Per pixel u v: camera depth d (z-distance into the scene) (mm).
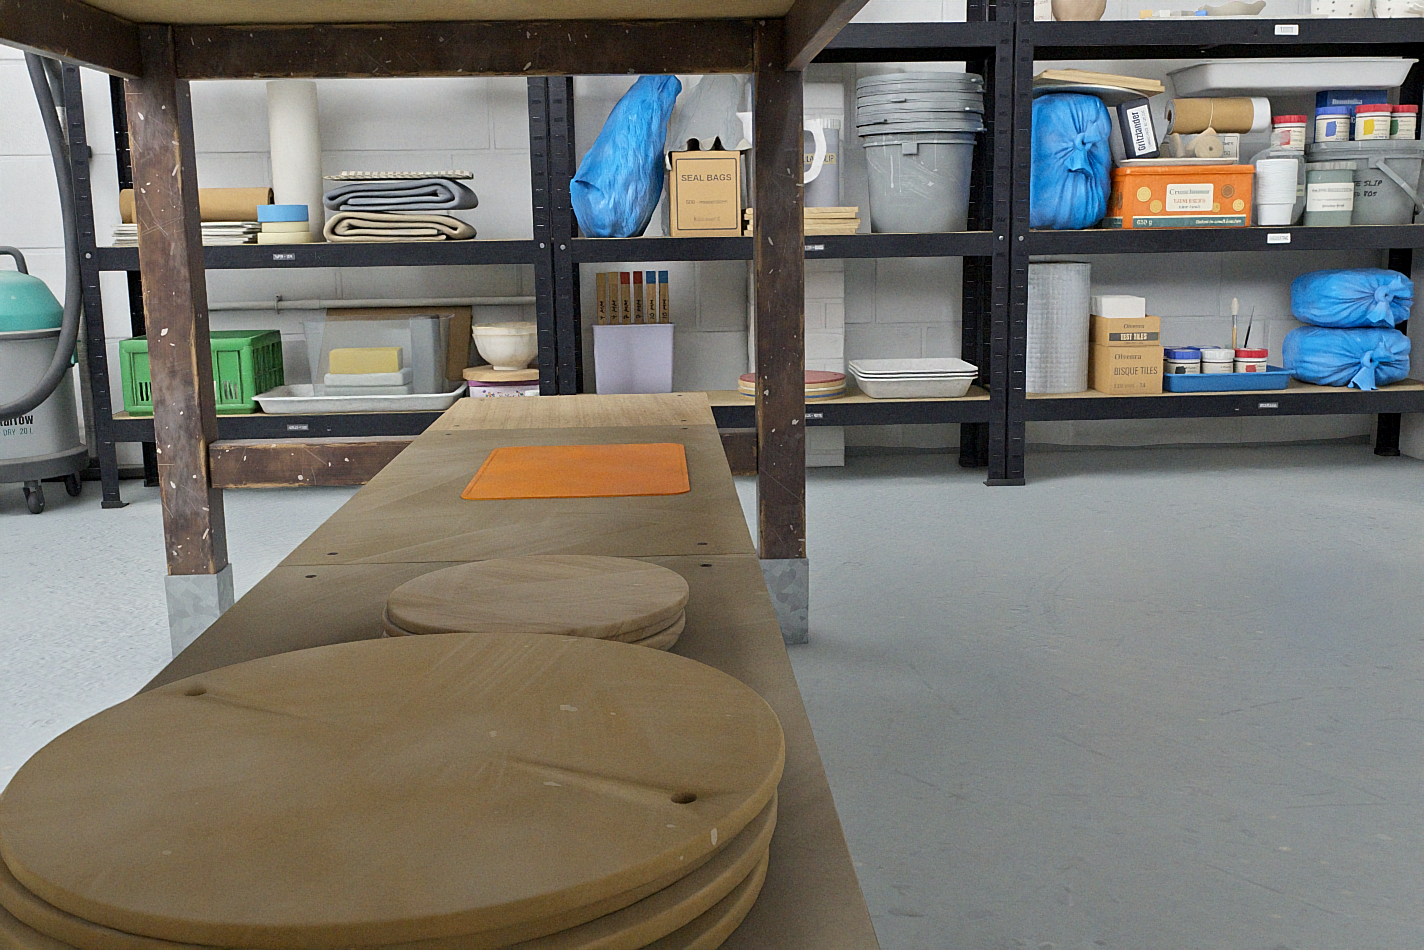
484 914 422
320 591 966
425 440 1641
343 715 589
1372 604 2176
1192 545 2583
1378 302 3181
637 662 654
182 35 1847
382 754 545
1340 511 2855
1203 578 2348
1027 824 1408
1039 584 2326
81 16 1646
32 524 2937
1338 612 2135
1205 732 1650
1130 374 3191
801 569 2000
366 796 505
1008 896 1259
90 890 436
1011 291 3111
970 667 1903
